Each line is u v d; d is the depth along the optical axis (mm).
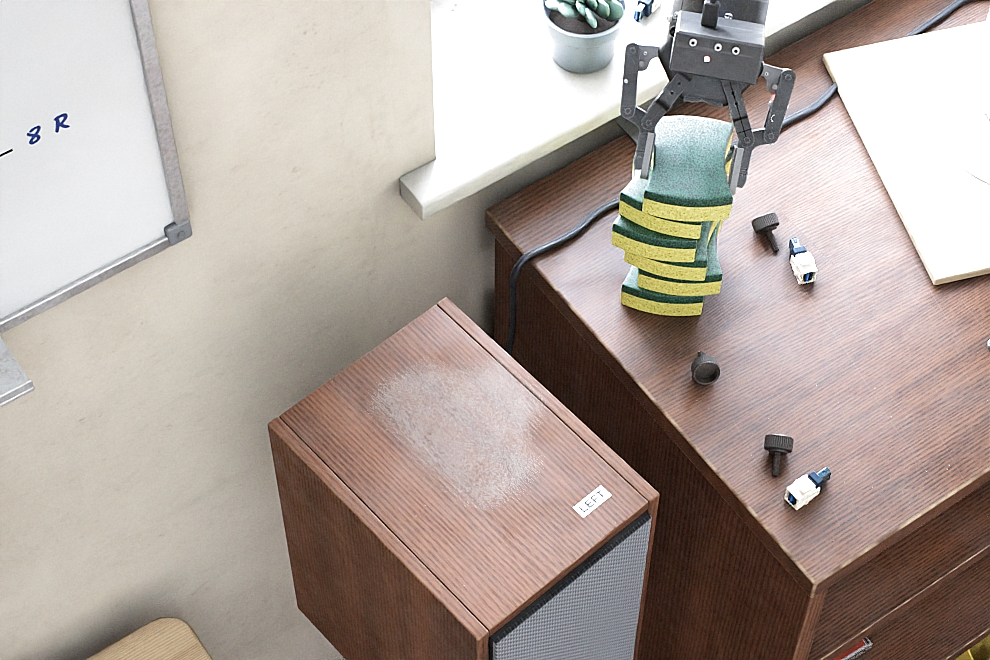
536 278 1726
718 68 1457
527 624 1486
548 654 1563
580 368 1766
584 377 1768
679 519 1736
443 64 1774
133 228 1514
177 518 1869
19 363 1565
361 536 1533
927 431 1618
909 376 1650
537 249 1718
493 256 1880
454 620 1468
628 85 1555
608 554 1513
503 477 1534
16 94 1342
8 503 1689
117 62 1378
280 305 1725
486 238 1850
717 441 1612
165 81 1439
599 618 1594
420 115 1654
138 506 1814
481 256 1867
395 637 1616
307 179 1622
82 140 1412
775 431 1618
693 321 1683
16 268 1465
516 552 1495
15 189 1406
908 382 1646
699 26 1461
